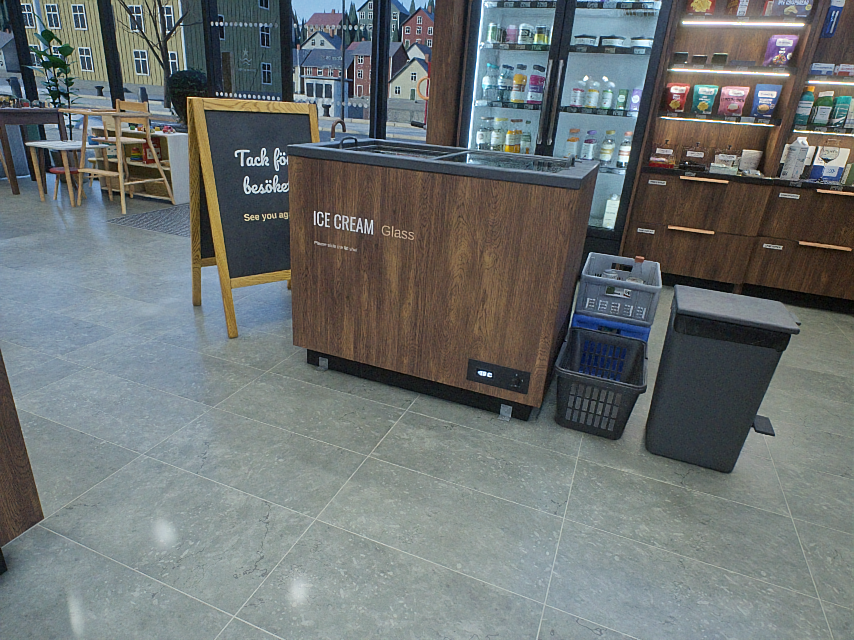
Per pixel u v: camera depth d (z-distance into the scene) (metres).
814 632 1.204
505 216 1.669
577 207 1.630
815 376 2.434
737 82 3.364
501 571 1.304
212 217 2.269
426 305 1.879
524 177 1.605
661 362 1.806
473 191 1.681
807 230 3.168
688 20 3.118
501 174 1.628
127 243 3.657
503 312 1.779
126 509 1.410
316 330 2.100
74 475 1.516
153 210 4.621
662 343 2.669
